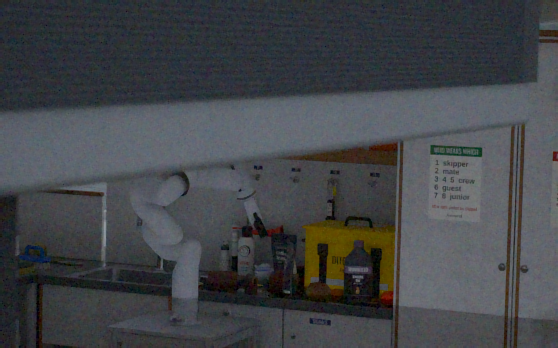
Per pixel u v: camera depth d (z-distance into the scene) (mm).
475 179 5461
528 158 5377
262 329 5850
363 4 802
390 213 6171
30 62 533
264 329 5847
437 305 5552
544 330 5393
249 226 6331
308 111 757
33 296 6258
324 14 757
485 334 5484
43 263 6487
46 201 6845
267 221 6400
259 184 6404
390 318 5618
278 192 6370
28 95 534
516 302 5426
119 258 6708
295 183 6335
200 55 644
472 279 5491
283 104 731
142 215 5513
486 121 1014
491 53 1001
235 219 6379
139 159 613
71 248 6807
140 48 600
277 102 724
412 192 5563
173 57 624
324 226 5972
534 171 5371
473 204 5470
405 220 5581
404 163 5569
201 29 644
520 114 1083
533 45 1086
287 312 5802
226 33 664
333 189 6228
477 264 5479
